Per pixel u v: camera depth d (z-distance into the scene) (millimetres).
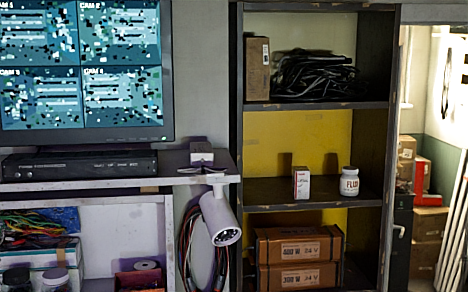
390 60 1501
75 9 1045
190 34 1250
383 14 1539
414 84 4962
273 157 1811
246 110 1464
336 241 1623
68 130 1097
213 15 1248
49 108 1081
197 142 1238
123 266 1351
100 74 1080
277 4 1411
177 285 1391
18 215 1247
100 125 1104
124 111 1104
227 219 1087
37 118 1082
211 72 1277
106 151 1091
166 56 1092
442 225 4441
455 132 4530
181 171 1082
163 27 1078
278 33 1717
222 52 1270
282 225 1873
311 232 1634
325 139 1824
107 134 1111
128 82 1092
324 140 1824
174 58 1257
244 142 1784
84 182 1041
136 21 1067
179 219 1350
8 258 1223
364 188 1693
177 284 1390
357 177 1614
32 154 1074
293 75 1756
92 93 1087
